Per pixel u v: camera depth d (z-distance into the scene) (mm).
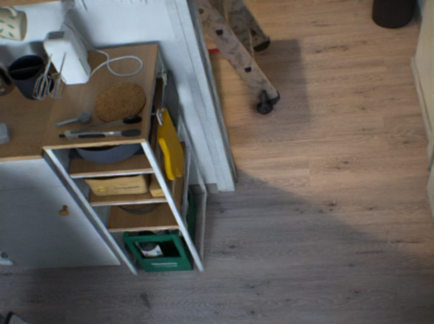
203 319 2088
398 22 2766
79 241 2023
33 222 1910
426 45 2354
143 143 1490
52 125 1556
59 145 1508
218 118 2038
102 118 1526
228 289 2140
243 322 2056
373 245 2148
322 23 2913
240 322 2058
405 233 2156
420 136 2404
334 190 2318
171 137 1665
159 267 2197
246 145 2530
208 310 2105
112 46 1725
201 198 2403
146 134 1486
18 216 1877
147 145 1498
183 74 1819
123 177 1669
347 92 2614
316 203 2296
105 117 1527
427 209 2200
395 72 2636
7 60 1793
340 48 2787
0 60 1794
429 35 2294
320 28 2894
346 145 2440
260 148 2507
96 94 1599
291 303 2068
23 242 2043
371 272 2087
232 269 2186
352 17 2901
